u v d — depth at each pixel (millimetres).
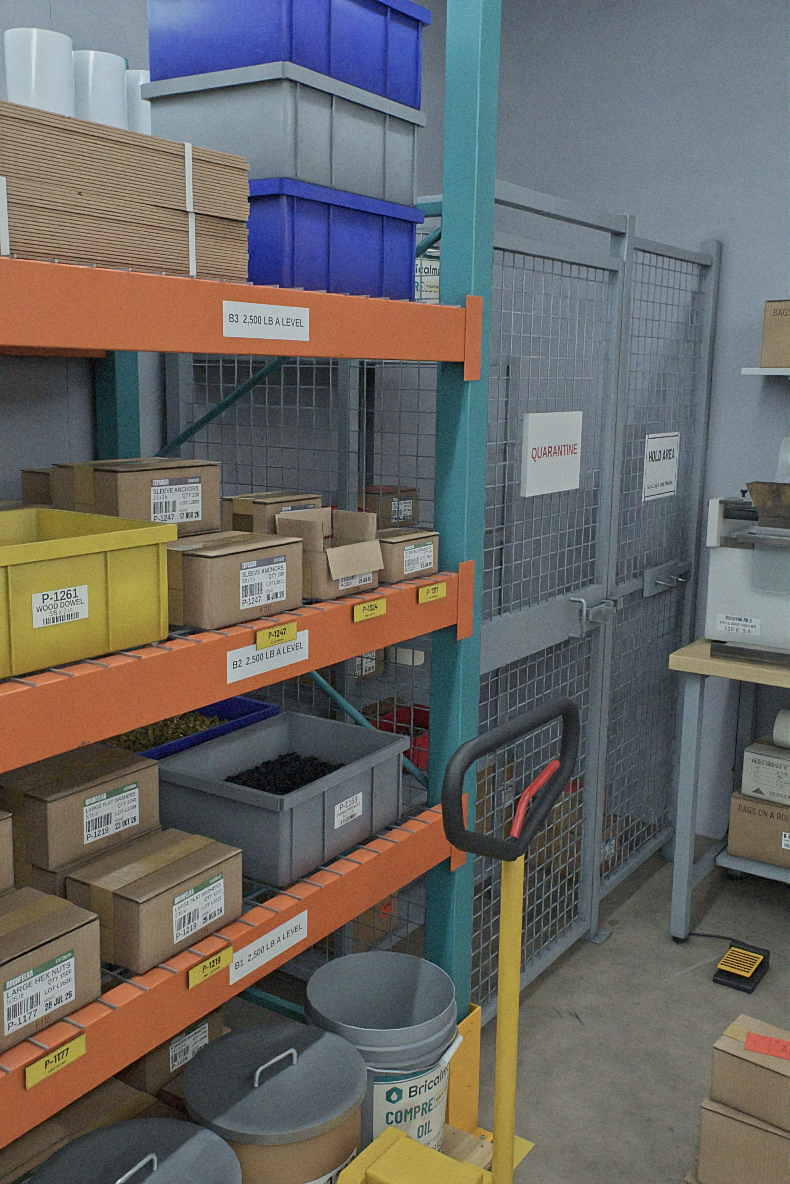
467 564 2331
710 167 3732
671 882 3932
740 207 3698
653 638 4073
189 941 1814
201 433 3208
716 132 3707
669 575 3680
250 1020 3062
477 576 2373
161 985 1723
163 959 1768
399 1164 1867
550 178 4042
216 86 1875
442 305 2139
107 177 1512
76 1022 1606
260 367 3381
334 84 1903
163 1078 2541
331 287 1965
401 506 3557
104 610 1590
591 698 3342
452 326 2182
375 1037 2153
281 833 2003
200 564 1753
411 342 2074
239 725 2421
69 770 1911
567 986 3255
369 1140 2206
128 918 1727
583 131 3952
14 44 2092
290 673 1893
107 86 2236
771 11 3568
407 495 3582
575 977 3304
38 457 2759
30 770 1912
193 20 1900
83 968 1635
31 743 1466
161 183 1586
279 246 1863
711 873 4010
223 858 1862
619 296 3130
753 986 3249
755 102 3629
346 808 2161
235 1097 1961
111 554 1588
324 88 1883
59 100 2121
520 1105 2730
